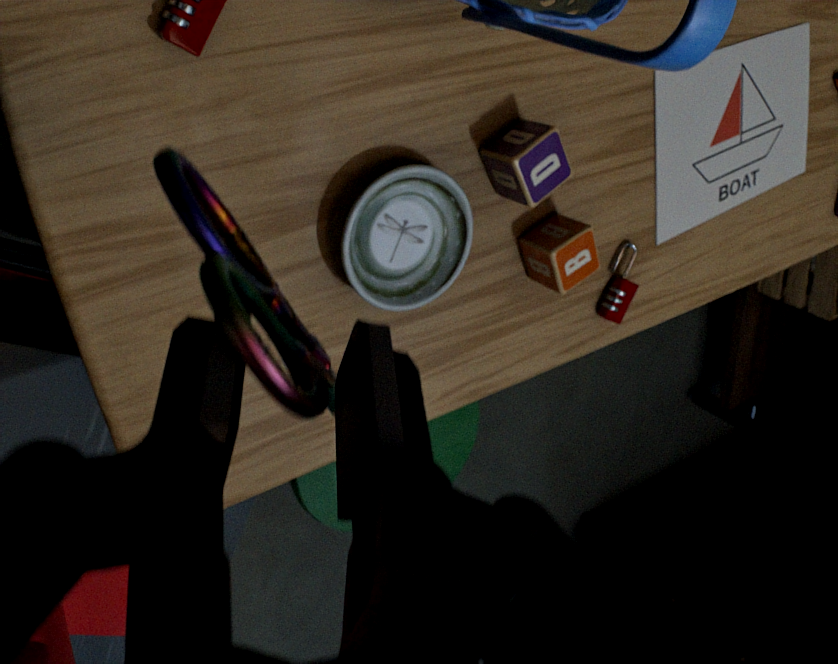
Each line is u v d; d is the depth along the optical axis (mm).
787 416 1759
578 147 516
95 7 327
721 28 225
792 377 1652
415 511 111
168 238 390
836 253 1238
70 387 614
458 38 433
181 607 82
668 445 1703
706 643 1282
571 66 485
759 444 1792
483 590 119
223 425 113
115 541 102
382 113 426
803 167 669
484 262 512
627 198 562
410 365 146
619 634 106
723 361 1686
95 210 365
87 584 686
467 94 451
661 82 531
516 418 1384
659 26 511
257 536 1166
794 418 1743
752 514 1548
